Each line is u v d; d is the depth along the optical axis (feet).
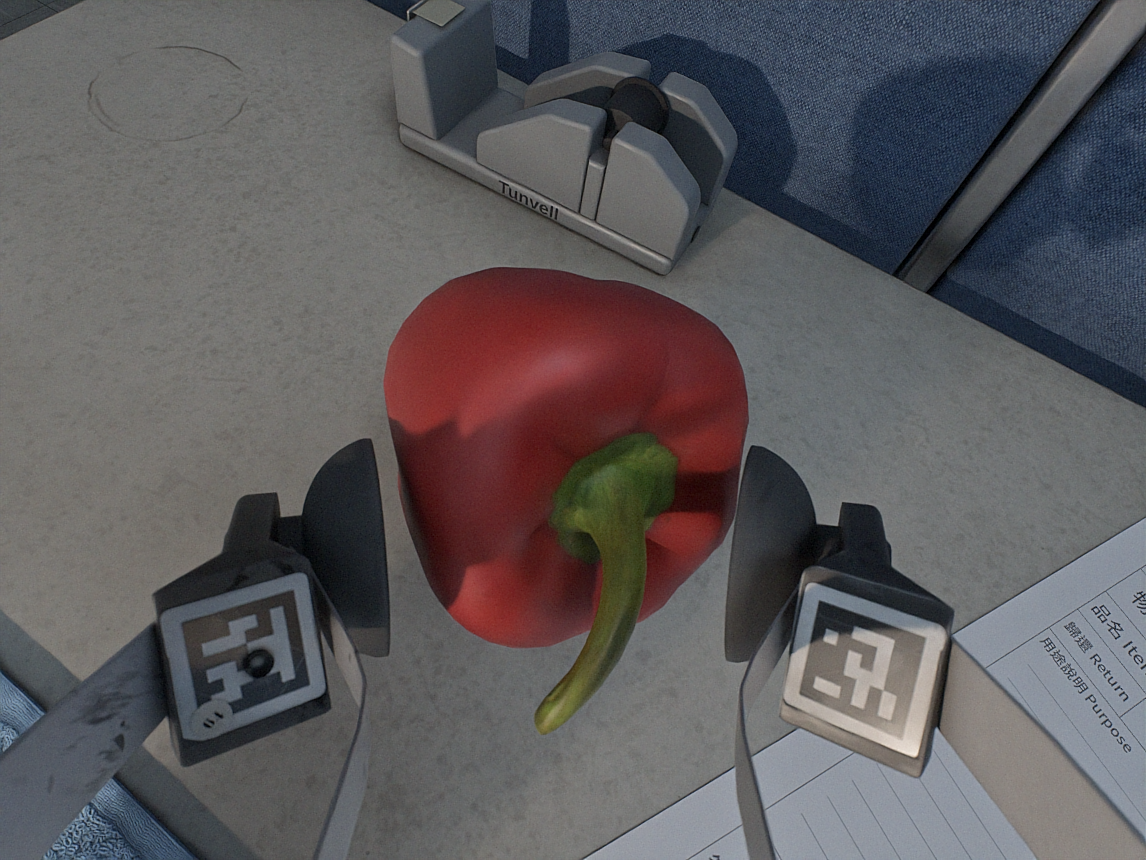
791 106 1.137
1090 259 1.061
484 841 0.689
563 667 0.779
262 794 0.684
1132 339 1.113
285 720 0.316
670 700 0.777
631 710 0.767
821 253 1.154
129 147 1.070
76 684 0.709
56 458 0.820
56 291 0.930
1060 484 0.989
